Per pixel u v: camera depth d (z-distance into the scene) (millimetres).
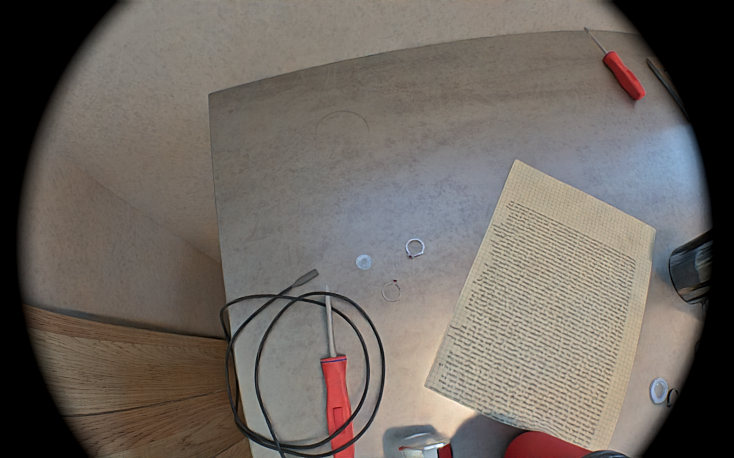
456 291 326
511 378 294
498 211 357
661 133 401
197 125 492
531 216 354
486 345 306
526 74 438
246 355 307
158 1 297
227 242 351
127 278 557
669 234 344
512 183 370
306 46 419
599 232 345
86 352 361
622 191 366
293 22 380
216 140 403
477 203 362
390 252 343
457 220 355
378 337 308
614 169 378
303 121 410
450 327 313
